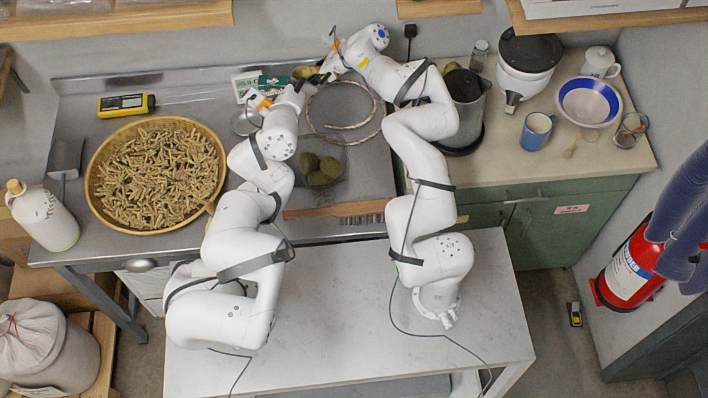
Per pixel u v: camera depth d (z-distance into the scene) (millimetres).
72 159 1812
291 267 1637
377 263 1641
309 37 1845
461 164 1766
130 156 1810
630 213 1992
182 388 1480
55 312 1935
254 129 1858
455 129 1354
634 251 1632
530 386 2304
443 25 1855
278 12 1749
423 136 1338
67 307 2279
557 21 1361
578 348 2375
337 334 1543
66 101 1925
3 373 1834
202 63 1897
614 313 2177
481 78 1656
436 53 1959
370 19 1805
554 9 1324
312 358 1513
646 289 1706
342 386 2065
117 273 2018
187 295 1016
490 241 1670
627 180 1873
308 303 1586
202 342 1074
